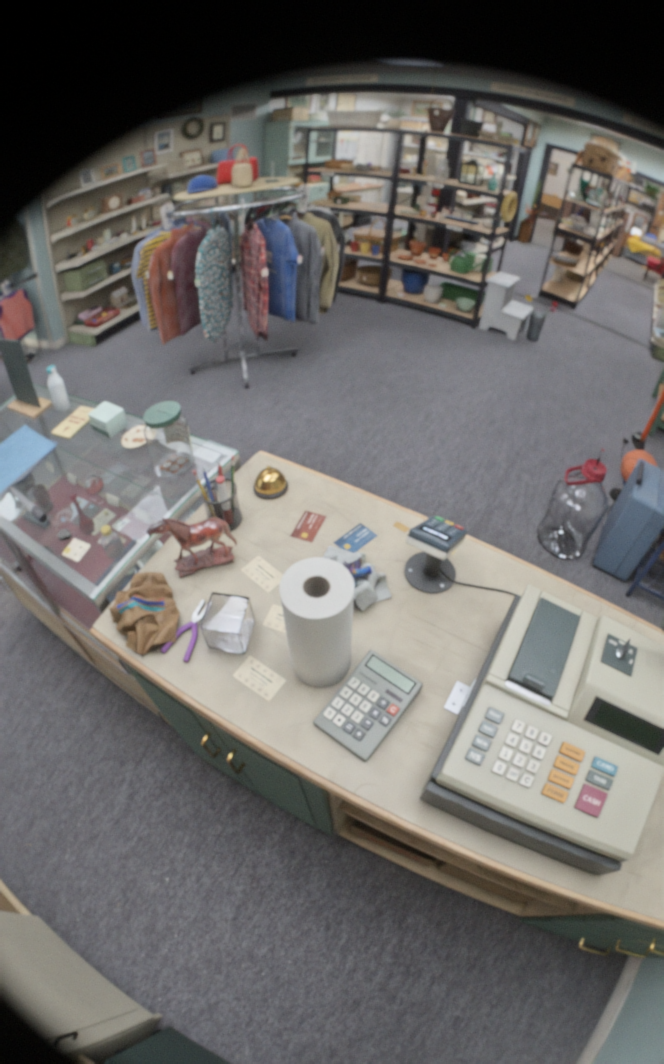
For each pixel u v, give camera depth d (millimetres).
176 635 909
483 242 5380
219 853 1497
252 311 2483
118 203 2629
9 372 1160
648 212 7597
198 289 2053
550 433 2979
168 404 1006
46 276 2700
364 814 1157
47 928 1104
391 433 2778
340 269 2546
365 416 2851
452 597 1037
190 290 2173
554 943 1417
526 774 696
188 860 1464
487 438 2853
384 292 3835
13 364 1112
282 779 1022
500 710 740
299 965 1315
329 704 865
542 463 2785
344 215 5643
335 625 741
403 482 2551
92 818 1474
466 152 5238
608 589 2310
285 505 1133
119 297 3477
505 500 2562
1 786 1444
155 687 990
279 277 2282
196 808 1573
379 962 1352
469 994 1302
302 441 2669
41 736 1601
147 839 1477
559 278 4809
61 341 3330
